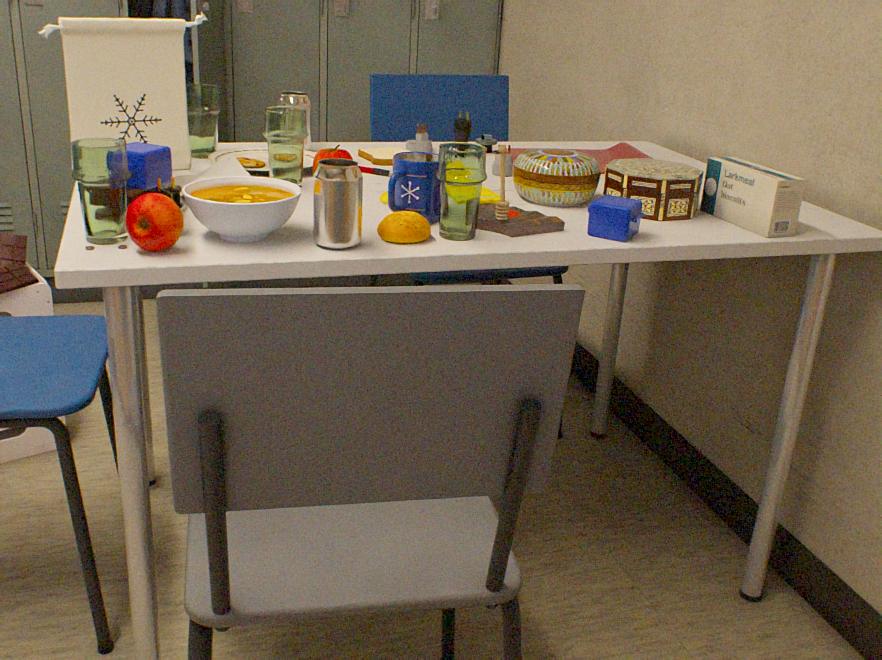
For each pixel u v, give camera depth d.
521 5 2.913
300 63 2.933
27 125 2.770
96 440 2.199
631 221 1.338
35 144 2.794
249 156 1.737
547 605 1.718
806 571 1.761
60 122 2.791
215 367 0.807
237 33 2.845
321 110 3.009
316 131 3.028
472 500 1.199
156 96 1.562
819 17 1.641
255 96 2.930
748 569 1.745
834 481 1.677
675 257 1.355
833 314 1.653
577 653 1.602
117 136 1.547
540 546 1.891
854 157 1.581
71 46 1.461
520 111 2.973
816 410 1.712
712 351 2.023
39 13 2.667
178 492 0.874
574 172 1.489
